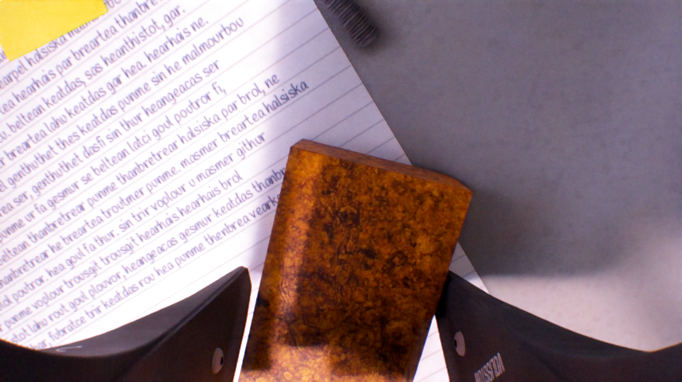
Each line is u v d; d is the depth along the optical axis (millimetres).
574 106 146
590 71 144
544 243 156
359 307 131
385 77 147
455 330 125
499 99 147
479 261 158
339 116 150
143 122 153
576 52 143
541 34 143
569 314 161
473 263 158
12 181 159
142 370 76
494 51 144
